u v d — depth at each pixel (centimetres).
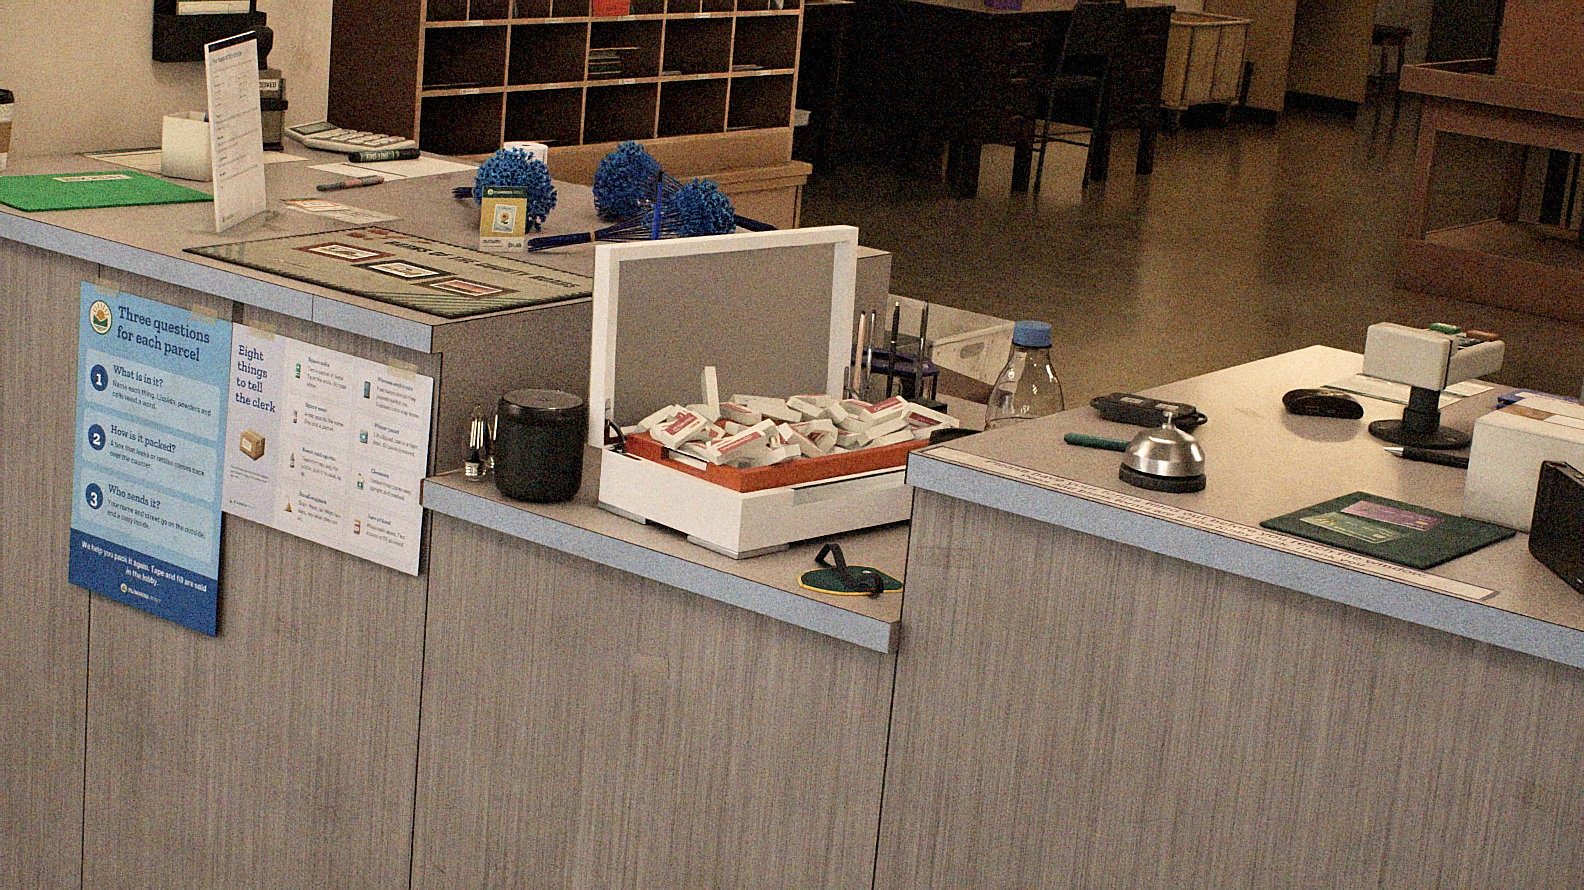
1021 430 288.7
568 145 698.2
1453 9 1759.5
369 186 398.7
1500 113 1010.7
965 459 274.3
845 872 290.7
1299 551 252.3
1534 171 1418.4
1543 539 255.8
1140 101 1257.0
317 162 415.3
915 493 278.2
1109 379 837.7
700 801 301.3
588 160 700.0
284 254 342.6
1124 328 917.2
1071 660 269.9
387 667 327.6
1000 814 277.7
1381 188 1304.3
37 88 396.6
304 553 333.4
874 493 310.2
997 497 270.2
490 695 318.1
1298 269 1061.7
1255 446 291.2
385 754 330.0
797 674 290.7
